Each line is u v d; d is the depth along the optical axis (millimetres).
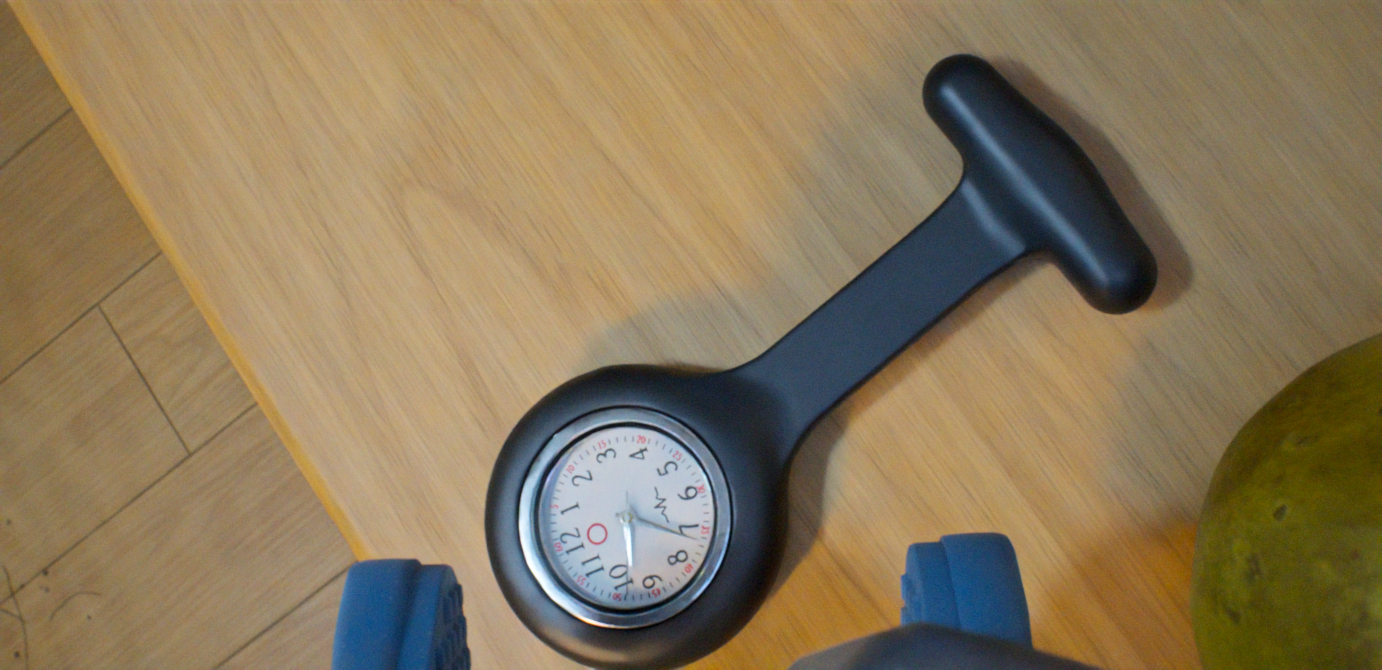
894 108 270
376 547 281
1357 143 256
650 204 277
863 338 261
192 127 294
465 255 282
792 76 274
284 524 1152
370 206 286
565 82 281
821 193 271
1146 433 258
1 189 1217
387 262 285
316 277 287
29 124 1216
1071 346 262
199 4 296
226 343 290
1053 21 266
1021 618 216
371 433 283
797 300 271
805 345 263
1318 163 256
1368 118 255
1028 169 255
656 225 276
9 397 1202
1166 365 258
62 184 1207
